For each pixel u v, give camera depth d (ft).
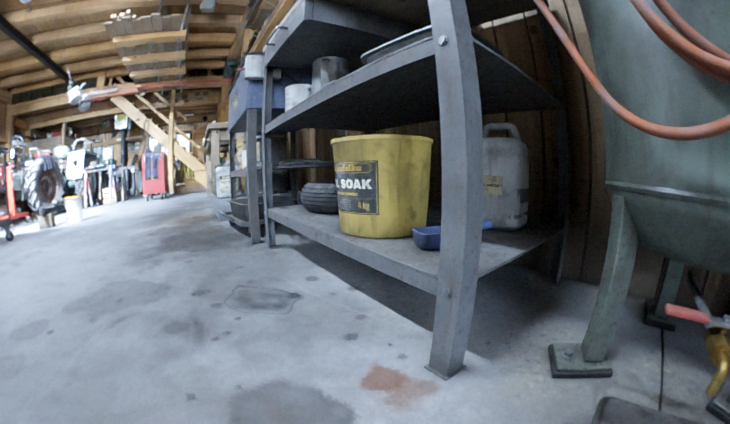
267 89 3.446
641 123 0.522
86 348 1.005
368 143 1.799
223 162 9.966
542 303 1.811
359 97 2.225
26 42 4.893
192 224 5.543
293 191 6.604
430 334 1.636
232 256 3.308
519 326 1.566
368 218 1.922
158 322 1.571
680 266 0.915
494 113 2.577
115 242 3.762
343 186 1.993
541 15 1.777
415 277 1.364
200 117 28.788
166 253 3.305
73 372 0.762
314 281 2.580
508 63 1.211
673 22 0.286
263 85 3.401
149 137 25.695
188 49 16.479
